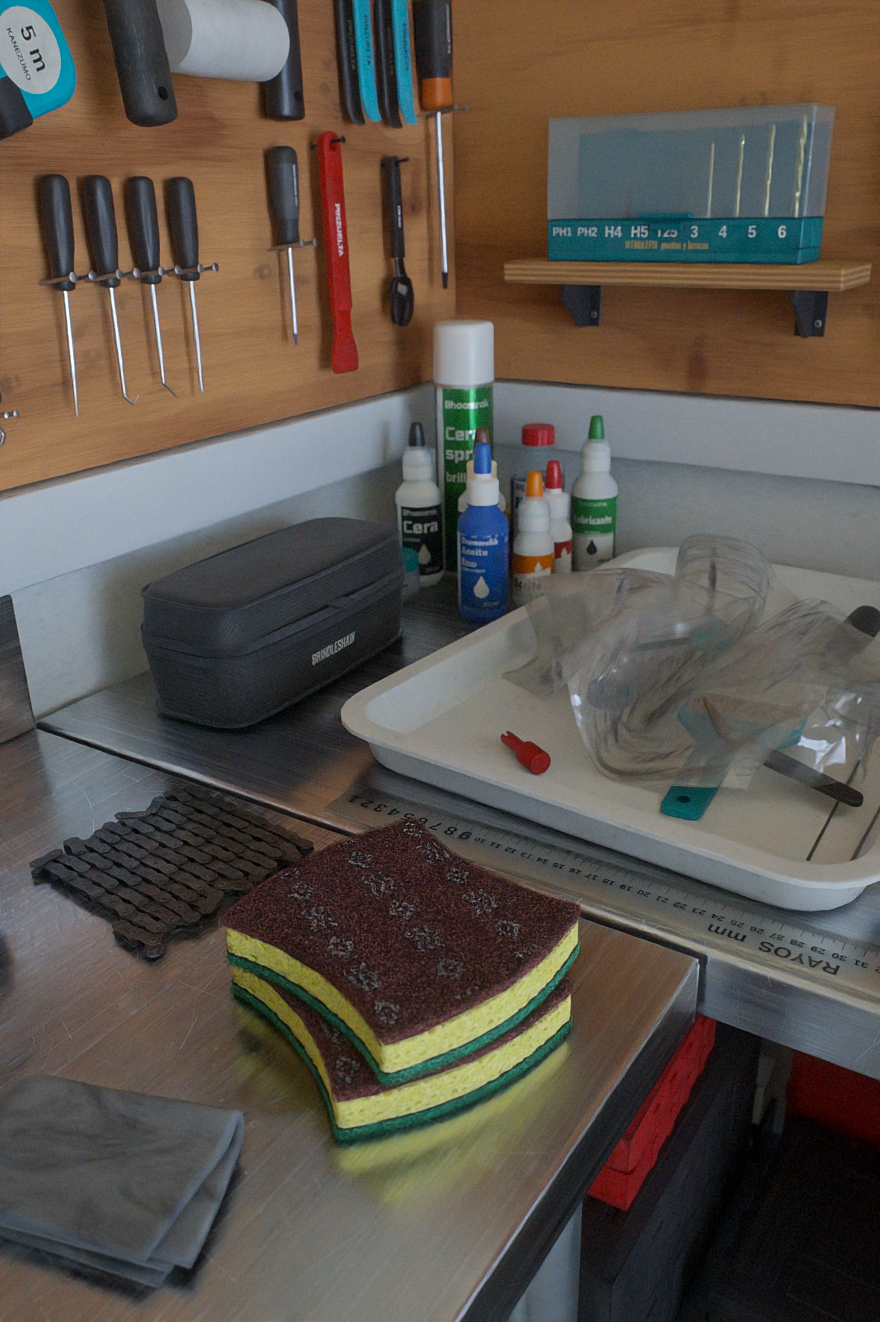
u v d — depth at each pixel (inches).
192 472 33.37
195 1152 16.25
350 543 33.55
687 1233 38.83
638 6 36.79
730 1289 37.61
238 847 24.32
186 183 30.48
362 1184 16.30
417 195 40.82
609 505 40.60
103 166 29.14
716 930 21.54
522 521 37.59
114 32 26.24
